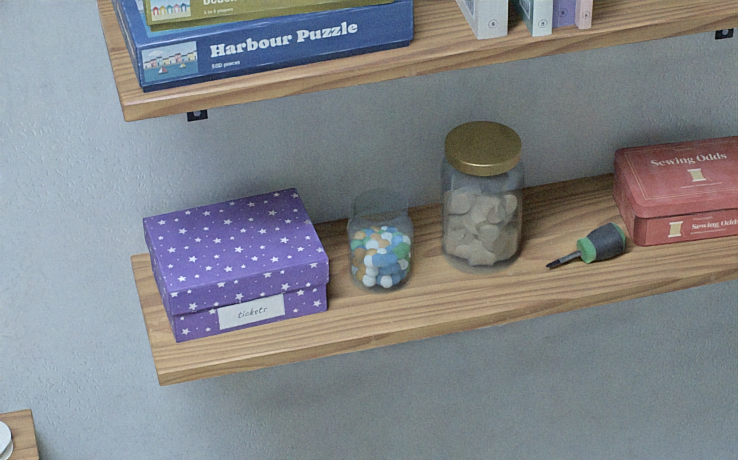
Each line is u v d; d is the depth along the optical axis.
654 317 2.249
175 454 2.186
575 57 1.960
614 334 2.249
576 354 2.254
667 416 2.375
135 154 1.892
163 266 1.838
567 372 2.271
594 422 2.345
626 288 1.917
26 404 2.074
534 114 1.995
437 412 2.256
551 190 2.050
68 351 2.039
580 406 2.318
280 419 2.193
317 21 1.622
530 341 2.219
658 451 2.416
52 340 2.023
